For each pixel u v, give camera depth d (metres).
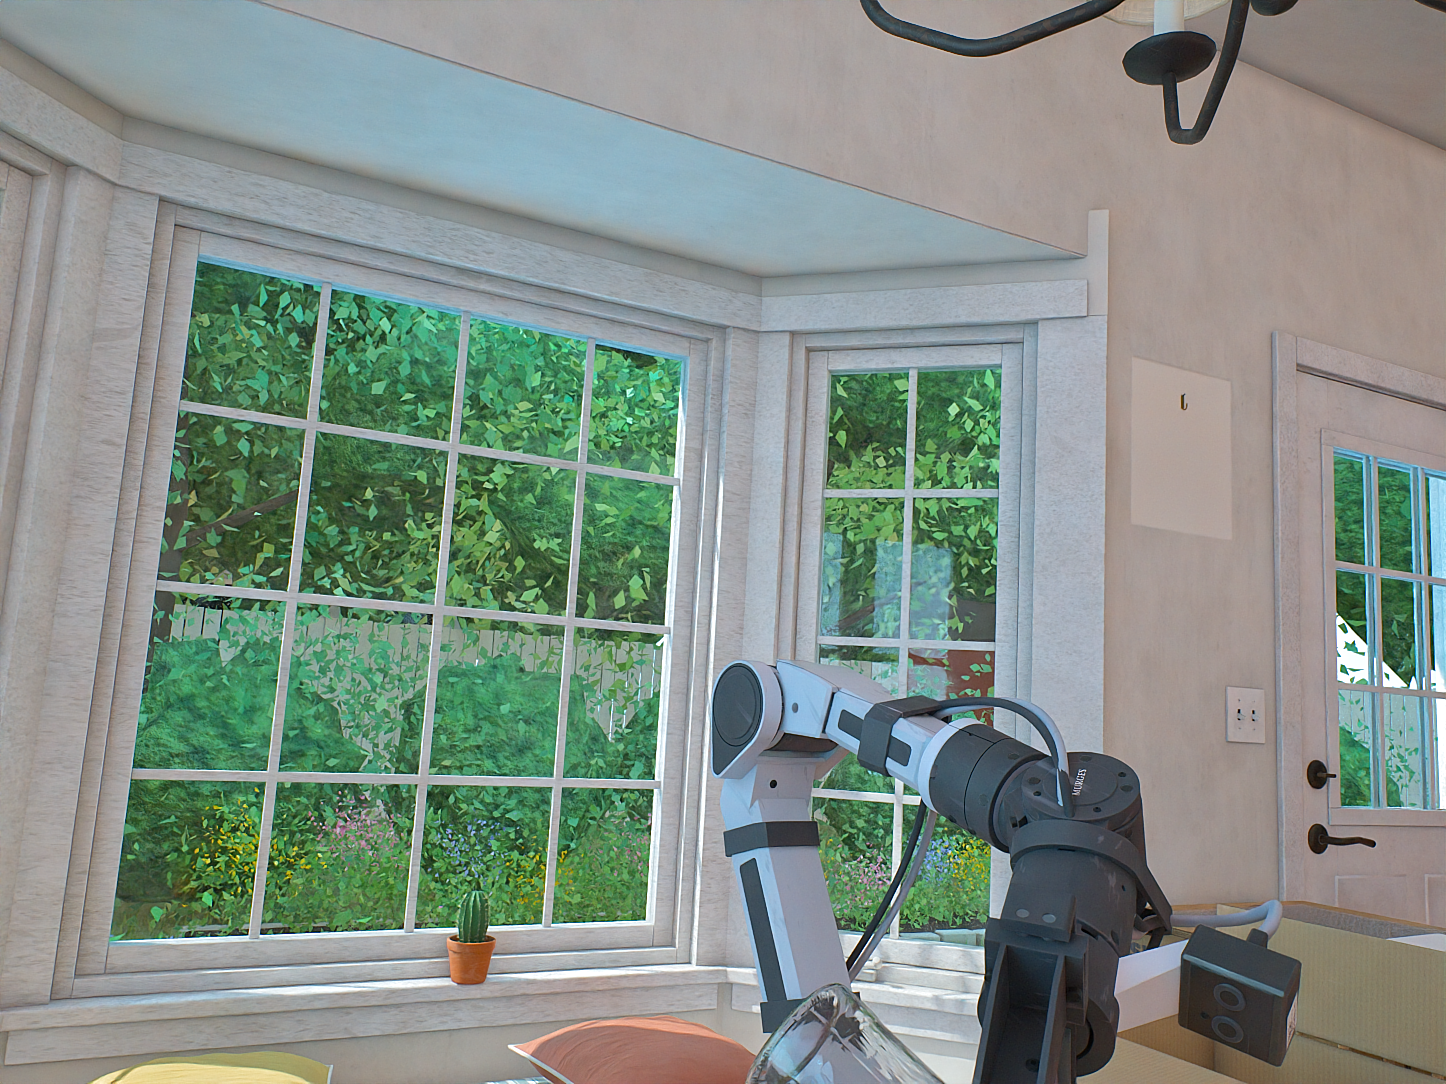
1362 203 2.868
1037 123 2.378
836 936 0.757
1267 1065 1.664
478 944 2.121
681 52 1.998
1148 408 2.445
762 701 0.750
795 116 2.096
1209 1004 0.487
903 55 2.230
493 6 1.844
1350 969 1.581
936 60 2.267
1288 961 0.476
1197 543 2.472
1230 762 2.450
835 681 0.738
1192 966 0.485
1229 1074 1.715
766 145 2.061
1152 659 2.375
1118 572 2.355
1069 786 0.568
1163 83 0.930
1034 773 0.594
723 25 2.044
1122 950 0.506
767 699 0.749
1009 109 2.345
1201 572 2.468
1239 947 0.486
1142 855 0.575
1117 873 0.535
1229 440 2.553
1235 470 2.552
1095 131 2.455
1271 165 2.718
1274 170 2.721
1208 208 2.599
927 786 0.647
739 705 0.767
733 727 0.769
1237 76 2.692
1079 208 2.410
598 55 1.922
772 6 2.097
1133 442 2.413
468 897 2.160
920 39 0.759
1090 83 2.462
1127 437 2.407
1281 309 2.681
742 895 0.771
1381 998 1.539
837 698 0.725
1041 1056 0.408
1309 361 2.683
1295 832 2.496
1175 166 2.561
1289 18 2.535
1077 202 2.409
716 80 2.025
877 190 2.167
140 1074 1.678
